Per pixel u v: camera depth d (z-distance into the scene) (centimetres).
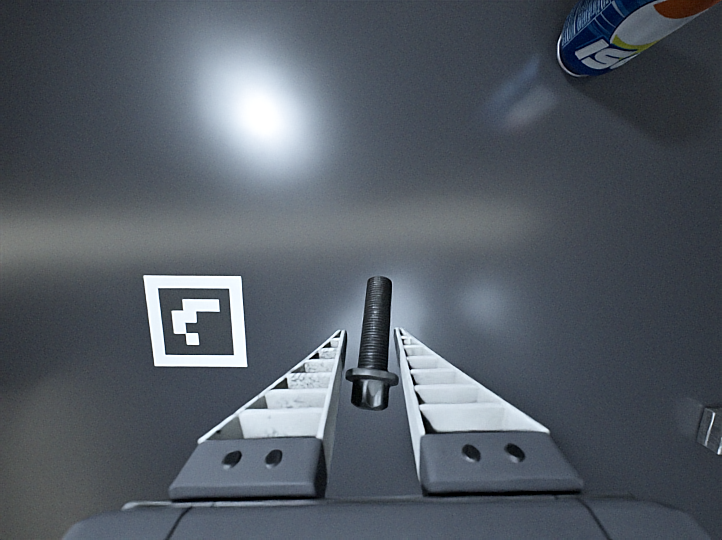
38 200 24.0
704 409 27.3
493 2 21.5
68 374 26.6
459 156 23.4
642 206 24.1
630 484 28.7
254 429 8.4
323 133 23.1
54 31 21.8
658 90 22.6
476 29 21.9
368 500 6.0
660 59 22.2
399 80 22.4
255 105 22.7
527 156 23.4
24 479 28.6
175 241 24.6
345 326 25.9
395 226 24.4
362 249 24.7
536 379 26.8
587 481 28.7
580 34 19.1
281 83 22.5
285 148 23.3
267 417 8.2
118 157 23.4
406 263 24.9
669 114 22.9
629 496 5.9
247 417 8.2
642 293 25.4
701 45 22.1
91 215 24.2
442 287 25.3
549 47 22.1
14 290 25.3
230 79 22.4
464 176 23.7
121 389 26.9
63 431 27.6
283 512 5.2
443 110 22.8
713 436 26.5
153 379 26.7
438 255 24.8
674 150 23.4
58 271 25.0
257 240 24.6
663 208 24.1
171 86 22.5
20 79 22.4
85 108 22.8
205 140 23.2
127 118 22.9
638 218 24.3
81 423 27.5
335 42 22.0
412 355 11.9
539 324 25.9
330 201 24.0
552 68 22.3
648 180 23.8
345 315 25.7
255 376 26.7
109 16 21.7
